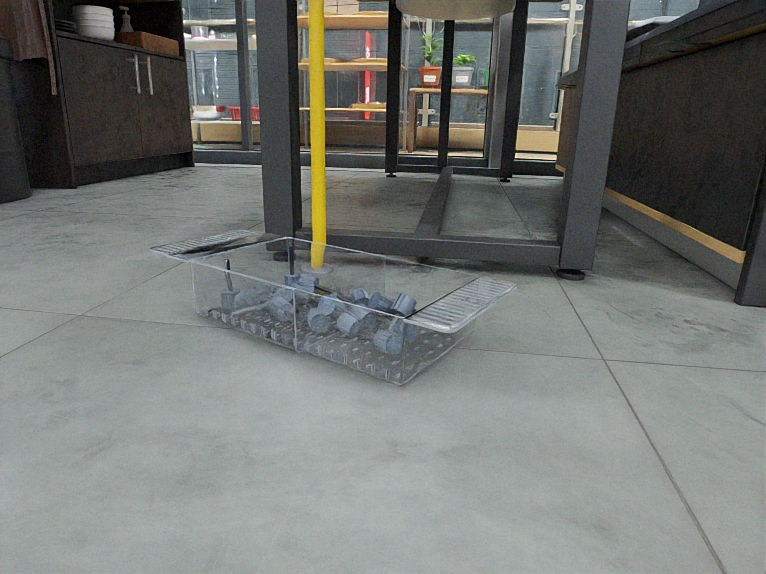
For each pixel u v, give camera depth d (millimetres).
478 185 1894
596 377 475
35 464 335
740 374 484
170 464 341
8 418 385
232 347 520
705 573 263
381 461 352
